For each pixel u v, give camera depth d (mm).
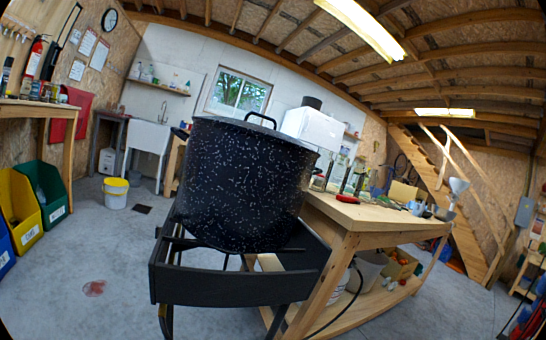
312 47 2390
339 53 2303
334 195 725
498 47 553
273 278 326
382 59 2001
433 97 2184
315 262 394
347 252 488
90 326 330
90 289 502
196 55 2271
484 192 2092
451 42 1030
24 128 456
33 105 354
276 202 336
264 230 339
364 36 1488
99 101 1491
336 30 1813
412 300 1141
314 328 656
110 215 1174
